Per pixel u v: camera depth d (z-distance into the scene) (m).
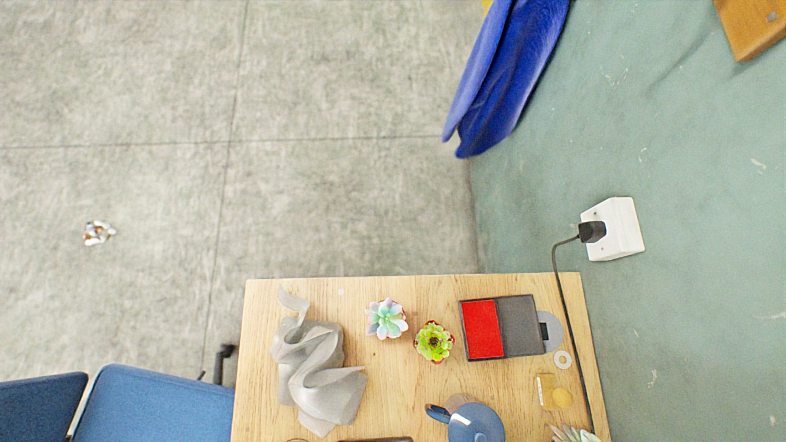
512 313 0.622
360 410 0.583
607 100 0.557
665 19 0.438
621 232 0.489
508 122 0.999
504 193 1.062
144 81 1.669
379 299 0.636
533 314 0.621
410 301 0.634
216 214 1.463
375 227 1.434
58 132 1.594
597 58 0.580
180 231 1.444
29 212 1.481
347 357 0.608
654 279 0.467
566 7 0.632
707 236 0.388
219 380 1.188
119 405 0.834
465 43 1.701
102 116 1.615
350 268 1.386
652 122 0.464
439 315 0.626
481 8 1.764
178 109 1.619
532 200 0.857
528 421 0.574
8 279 1.397
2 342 1.326
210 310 1.347
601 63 0.570
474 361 0.588
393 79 1.647
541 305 0.628
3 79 1.687
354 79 1.651
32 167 1.543
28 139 1.586
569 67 0.669
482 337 0.601
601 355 0.590
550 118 0.752
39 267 1.409
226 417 0.823
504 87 0.858
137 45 1.734
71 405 0.806
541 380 0.576
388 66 1.669
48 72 1.695
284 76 1.663
